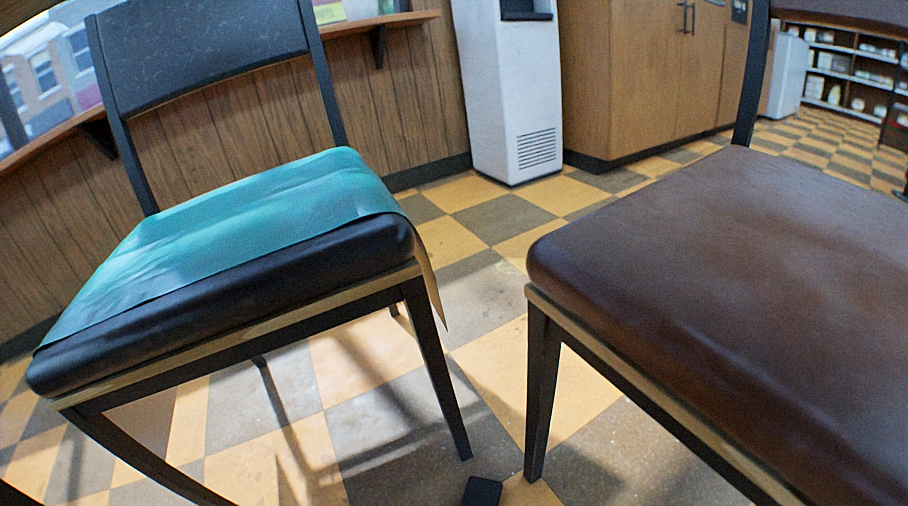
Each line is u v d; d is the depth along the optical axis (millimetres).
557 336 227
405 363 703
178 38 358
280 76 1071
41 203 720
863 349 88
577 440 503
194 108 955
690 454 430
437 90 1410
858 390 76
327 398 639
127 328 179
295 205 315
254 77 1023
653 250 177
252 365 731
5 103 517
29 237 721
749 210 199
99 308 202
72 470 420
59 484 378
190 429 567
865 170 1241
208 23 371
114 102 347
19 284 734
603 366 191
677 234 187
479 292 874
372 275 256
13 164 529
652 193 238
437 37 1288
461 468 492
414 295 286
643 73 1197
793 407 84
